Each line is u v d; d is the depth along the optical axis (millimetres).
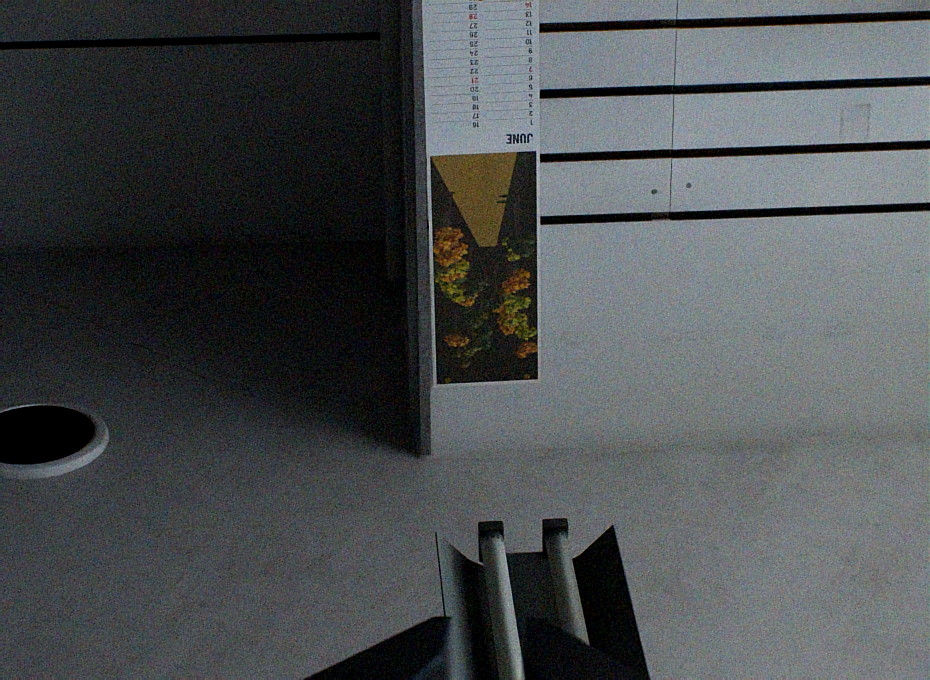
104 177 4350
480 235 3548
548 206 3538
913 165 3550
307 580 3404
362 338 4077
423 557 3456
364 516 3558
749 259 3600
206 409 3856
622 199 3541
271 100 4306
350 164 4372
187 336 4087
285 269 4323
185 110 4303
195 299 4214
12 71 4248
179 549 3480
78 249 4404
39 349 4048
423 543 3490
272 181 4377
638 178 3527
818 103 3494
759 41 3444
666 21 3437
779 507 3574
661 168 3523
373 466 3690
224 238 4420
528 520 3545
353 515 3561
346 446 3746
